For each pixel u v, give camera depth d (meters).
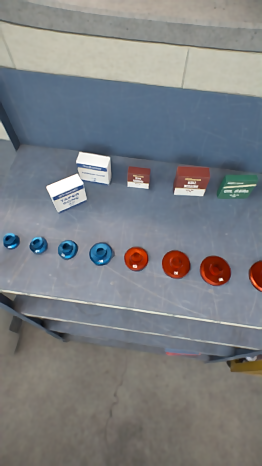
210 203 0.801
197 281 0.690
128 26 0.573
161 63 0.630
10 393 1.618
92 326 1.310
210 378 1.679
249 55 0.591
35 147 0.882
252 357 1.456
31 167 0.843
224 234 0.754
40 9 0.573
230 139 0.762
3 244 0.722
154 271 0.699
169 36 0.579
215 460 1.517
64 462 1.495
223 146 0.787
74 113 0.756
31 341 1.747
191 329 0.958
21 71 0.668
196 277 0.695
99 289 0.673
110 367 1.691
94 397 1.616
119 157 0.873
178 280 0.690
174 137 0.781
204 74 0.638
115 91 0.681
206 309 0.658
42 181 0.820
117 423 1.563
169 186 0.825
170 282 0.687
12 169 0.838
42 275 0.686
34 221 0.756
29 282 0.677
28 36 0.620
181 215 0.779
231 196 0.799
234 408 1.614
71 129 0.808
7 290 0.673
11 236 0.713
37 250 0.703
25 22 0.598
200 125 0.734
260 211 0.792
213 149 0.801
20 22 0.600
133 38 0.591
